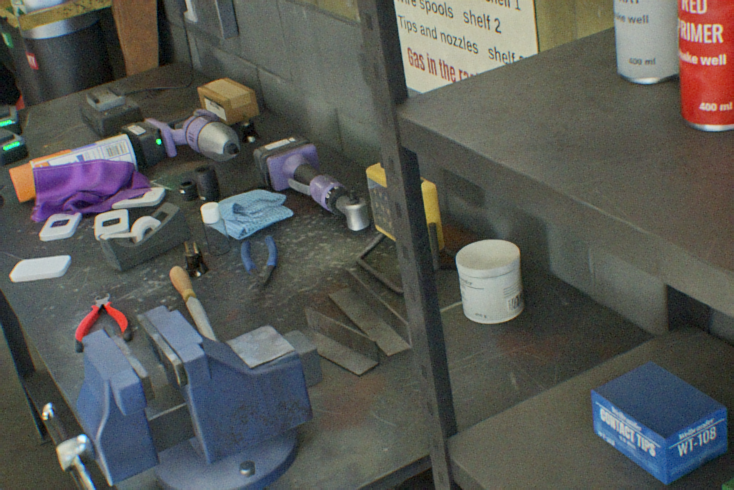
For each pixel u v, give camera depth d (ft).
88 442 4.393
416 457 4.563
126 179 7.538
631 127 3.219
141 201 7.268
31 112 9.434
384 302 5.444
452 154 3.379
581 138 3.206
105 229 6.966
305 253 6.332
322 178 6.715
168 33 10.228
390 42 3.636
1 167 8.362
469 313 5.413
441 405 4.271
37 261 6.711
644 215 2.734
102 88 9.720
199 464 4.585
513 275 5.293
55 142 8.667
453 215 6.451
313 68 7.514
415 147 3.583
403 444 4.652
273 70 8.201
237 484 4.494
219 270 6.313
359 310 5.650
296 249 6.394
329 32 7.083
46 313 6.183
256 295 5.987
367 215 6.400
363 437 4.737
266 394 4.572
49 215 7.387
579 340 5.126
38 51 11.272
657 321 5.034
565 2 4.818
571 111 3.397
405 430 4.734
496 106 3.532
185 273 6.169
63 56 11.259
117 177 7.517
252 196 6.832
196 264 6.268
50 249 6.924
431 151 3.494
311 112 7.828
